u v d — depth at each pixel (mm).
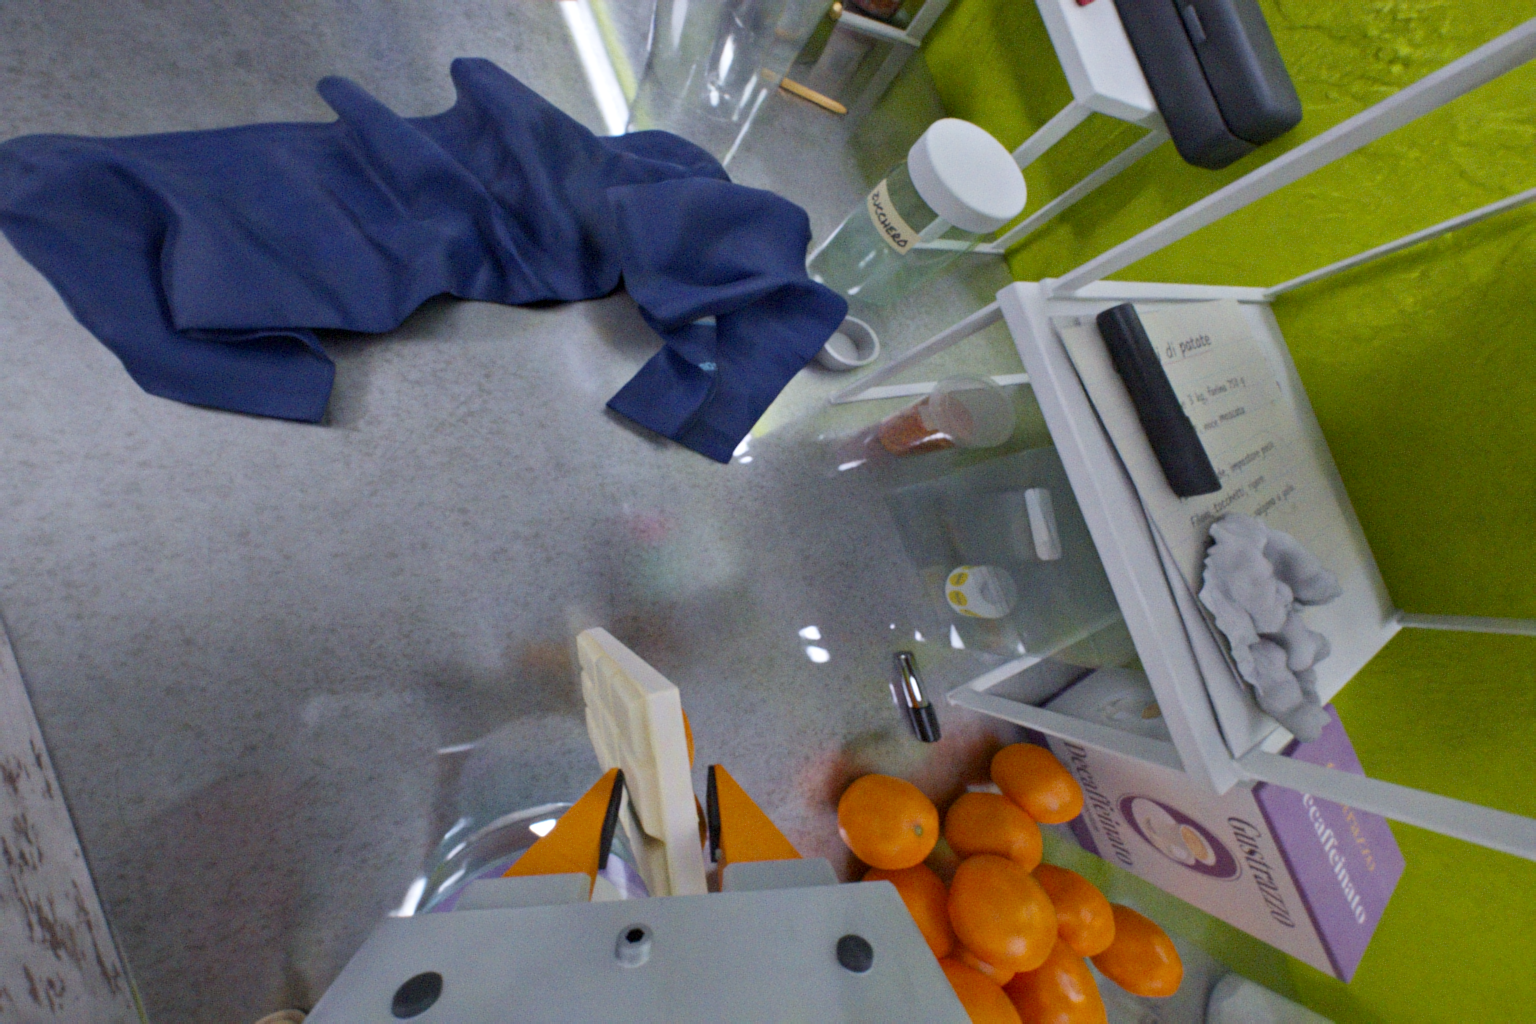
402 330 260
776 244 348
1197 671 229
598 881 186
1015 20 431
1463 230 280
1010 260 499
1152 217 394
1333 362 337
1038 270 480
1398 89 283
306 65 264
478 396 270
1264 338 324
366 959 76
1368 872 297
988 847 304
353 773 221
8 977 649
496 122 272
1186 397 261
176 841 195
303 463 233
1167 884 340
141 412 213
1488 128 264
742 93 391
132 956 185
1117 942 347
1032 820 320
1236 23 286
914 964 79
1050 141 338
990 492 427
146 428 213
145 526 207
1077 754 360
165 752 198
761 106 397
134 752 194
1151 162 384
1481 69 129
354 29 278
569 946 80
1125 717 360
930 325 434
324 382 236
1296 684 221
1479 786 342
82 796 187
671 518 303
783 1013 70
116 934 185
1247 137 307
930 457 405
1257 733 232
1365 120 142
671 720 133
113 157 196
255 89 252
